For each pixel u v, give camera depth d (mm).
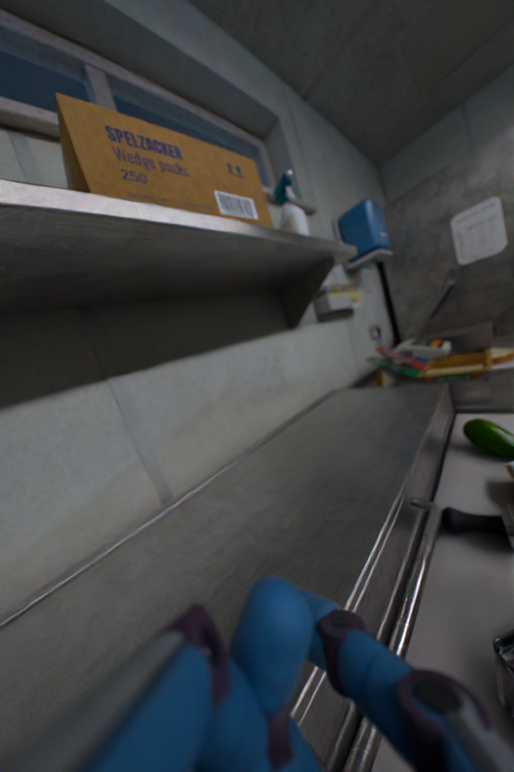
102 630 254
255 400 735
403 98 1294
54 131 421
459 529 319
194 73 728
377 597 246
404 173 1795
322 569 248
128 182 302
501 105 1319
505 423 543
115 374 477
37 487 383
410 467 362
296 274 719
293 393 864
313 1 774
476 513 353
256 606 57
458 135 1504
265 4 749
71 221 238
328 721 173
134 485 485
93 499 435
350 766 138
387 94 1242
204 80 757
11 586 348
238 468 554
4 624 299
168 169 338
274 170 1087
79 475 424
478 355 808
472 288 1262
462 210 1180
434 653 222
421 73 1162
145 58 650
